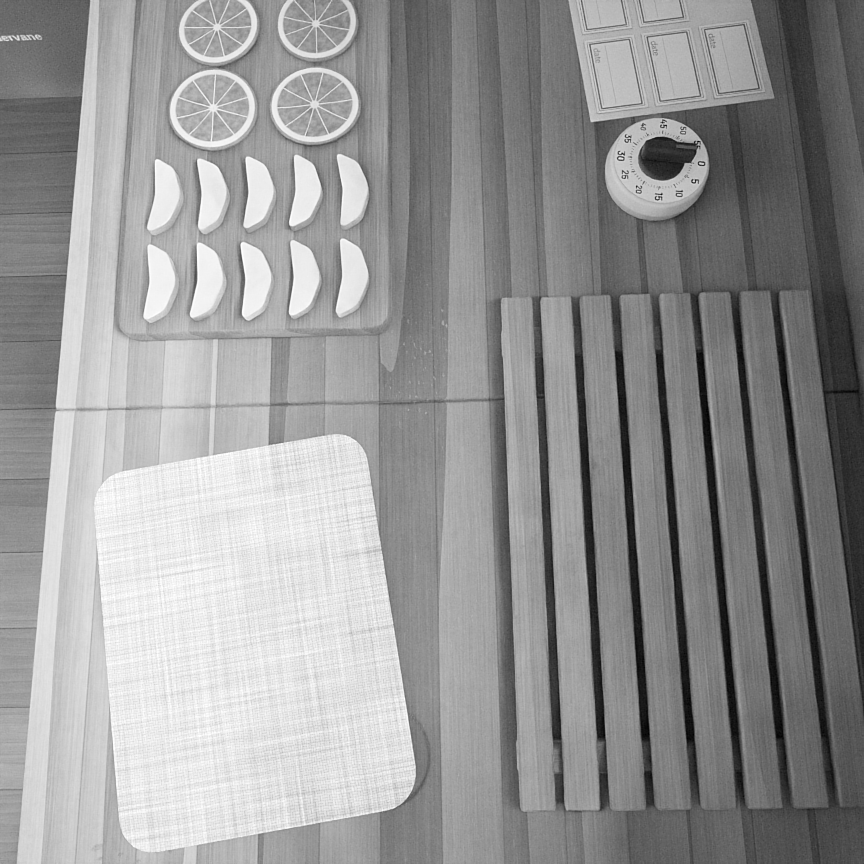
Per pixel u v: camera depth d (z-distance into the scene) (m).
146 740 0.501
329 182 0.564
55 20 1.406
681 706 0.479
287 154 0.570
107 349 0.560
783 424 0.514
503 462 0.534
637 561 0.504
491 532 0.524
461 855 0.484
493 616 0.513
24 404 1.493
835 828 0.481
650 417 0.517
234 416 0.547
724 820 0.483
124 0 0.620
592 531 0.523
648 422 0.517
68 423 0.549
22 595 1.418
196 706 0.505
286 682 0.506
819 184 0.570
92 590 0.524
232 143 0.569
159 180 0.559
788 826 0.482
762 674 0.482
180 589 0.520
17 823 1.338
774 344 0.525
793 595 0.491
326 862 0.485
